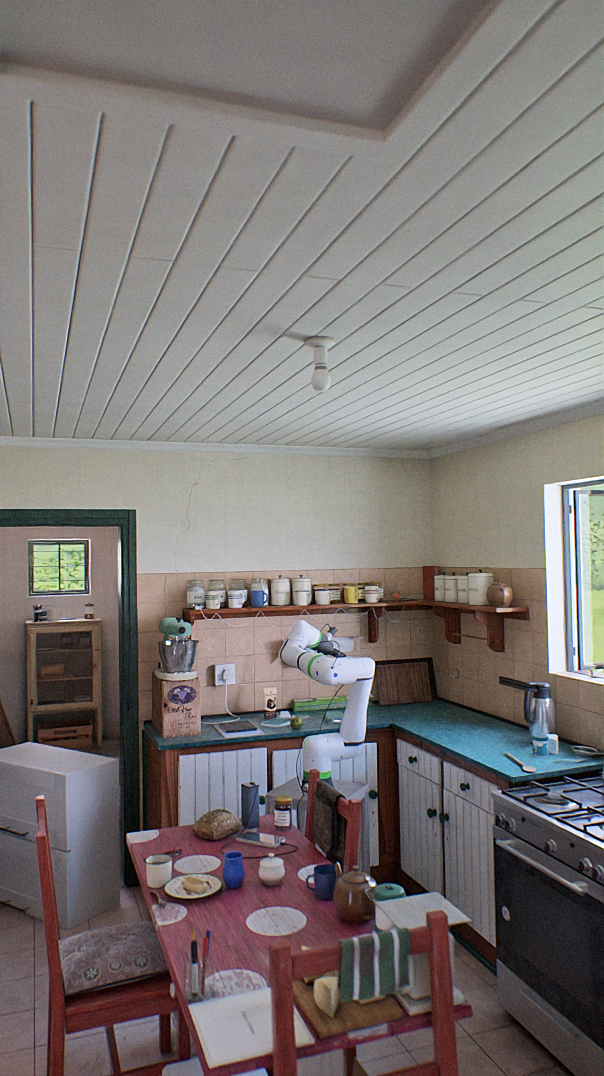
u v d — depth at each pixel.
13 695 7.554
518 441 4.080
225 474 4.533
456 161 1.313
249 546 4.568
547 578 3.861
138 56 1.035
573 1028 2.587
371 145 1.234
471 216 1.529
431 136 1.239
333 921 2.270
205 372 2.768
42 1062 2.784
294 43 1.013
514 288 1.948
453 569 4.716
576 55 1.038
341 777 4.097
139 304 2.020
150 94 1.107
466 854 3.516
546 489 3.878
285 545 4.642
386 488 4.878
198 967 2.028
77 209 1.468
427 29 0.991
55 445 4.207
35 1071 2.735
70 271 1.781
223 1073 1.634
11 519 4.128
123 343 2.380
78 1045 2.877
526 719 3.658
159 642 4.082
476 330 2.308
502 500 4.224
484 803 3.372
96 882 3.940
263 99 1.136
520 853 2.783
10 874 4.047
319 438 4.353
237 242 1.635
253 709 4.540
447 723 4.184
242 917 2.305
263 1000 1.864
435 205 1.478
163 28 0.981
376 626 4.692
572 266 1.804
